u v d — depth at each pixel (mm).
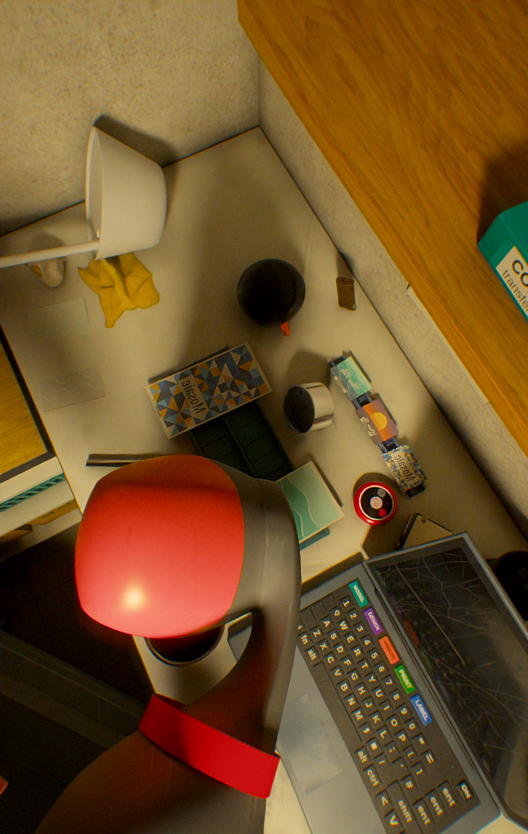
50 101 746
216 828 266
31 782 1254
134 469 325
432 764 675
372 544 765
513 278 310
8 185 831
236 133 967
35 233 909
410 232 336
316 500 766
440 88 366
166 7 718
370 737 683
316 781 671
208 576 313
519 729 579
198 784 273
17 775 1258
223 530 324
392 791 668
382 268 782
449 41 376
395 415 819
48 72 714
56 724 1280
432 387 815
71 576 1610
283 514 359
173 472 327
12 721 1284
